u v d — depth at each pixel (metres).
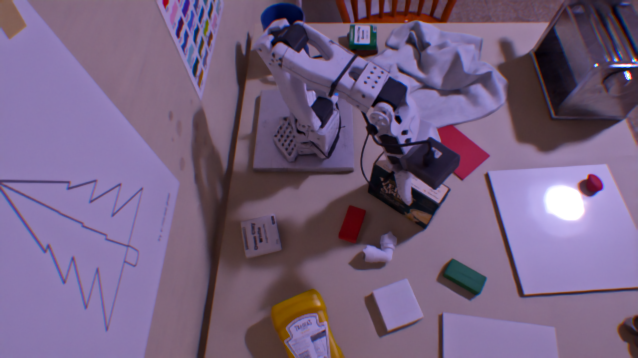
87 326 0.294
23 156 0.233
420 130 0.490
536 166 0.648
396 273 0.565
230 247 0.587
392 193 0.574
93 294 0.301
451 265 0.555
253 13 0.891
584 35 0.624
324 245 0.587
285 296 0.551
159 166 0.414
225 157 0.667
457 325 0.523
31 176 0.240
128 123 0.352
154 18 0.404
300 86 0.493
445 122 0.689
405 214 0.599
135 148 0.364
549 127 0.686
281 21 0.463
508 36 0.797
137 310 0.369
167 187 0.434
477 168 0.648
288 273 0.567
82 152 0.288
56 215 0.261
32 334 0.241
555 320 0.531
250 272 0.568
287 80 0.479
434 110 0.699
